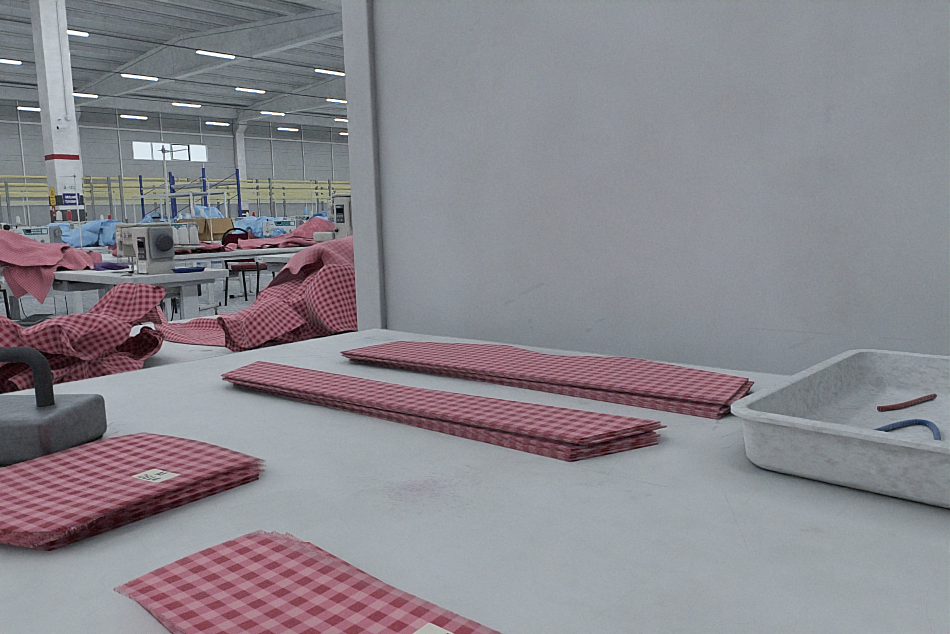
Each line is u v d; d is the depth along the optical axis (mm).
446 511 432
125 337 1214
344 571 337
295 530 411
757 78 800
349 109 1206
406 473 498
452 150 1090
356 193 1219
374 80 1176
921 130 708
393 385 700
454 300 1123
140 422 644
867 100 734
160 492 440
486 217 1064
